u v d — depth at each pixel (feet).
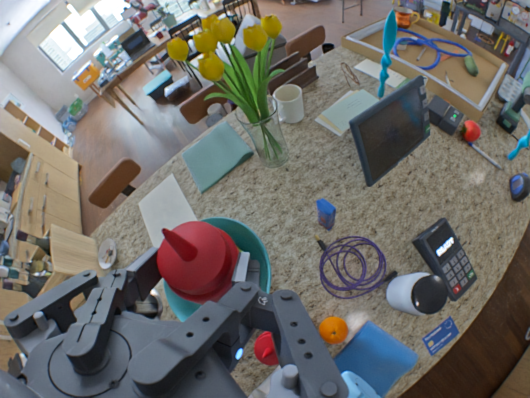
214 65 0.839
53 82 9.765
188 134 6.988
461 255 1.063
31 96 8.598
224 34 0.880
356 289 1.333
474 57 1.895
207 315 0.223
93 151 8.830
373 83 2.086
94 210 6.890
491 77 1.689
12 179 4.652
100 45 10.505
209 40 0.882
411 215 1.439
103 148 8.564
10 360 0.555
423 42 2.094
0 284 2.267
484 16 2.900
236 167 2.043
